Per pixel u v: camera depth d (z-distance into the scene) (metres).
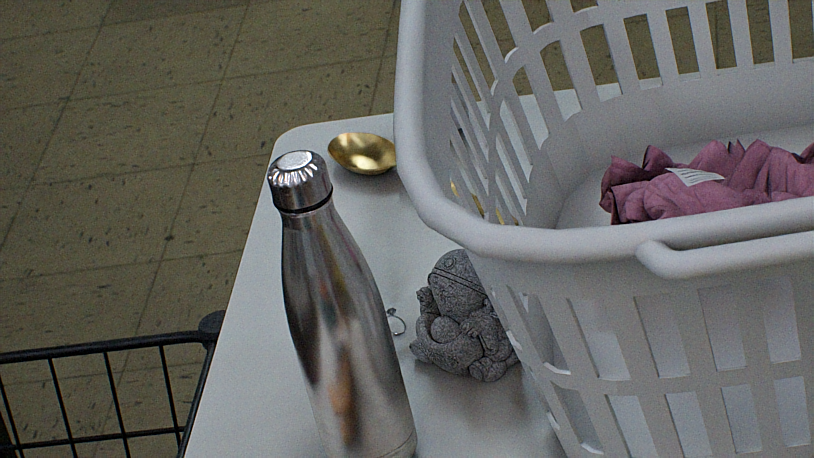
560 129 1.923
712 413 1.477
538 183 1.879
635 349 1.442
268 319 1.874
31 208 3.938
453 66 1.724
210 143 4.003
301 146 2.113
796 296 1.405
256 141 3.974
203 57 4.301
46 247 3.811
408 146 1.500
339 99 4.042
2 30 4.599
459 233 1.407
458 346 1.724
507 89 1.857
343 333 1.581
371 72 4.104
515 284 1.434
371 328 1.591
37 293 3.690
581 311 1.781
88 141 4.107
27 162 4.087
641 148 1.963
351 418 1.618
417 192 1.452
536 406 1.696
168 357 3.448
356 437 1.627
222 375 1.818
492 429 1.683
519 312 1.467
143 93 4.225
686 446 1.611
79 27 4.533
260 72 4.197
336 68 4.147
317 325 1.578
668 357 1.706
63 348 2.176
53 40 4.507
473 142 1.704
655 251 1.342
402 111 1.544
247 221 3.745
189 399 3.341
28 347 3.556
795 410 1.620
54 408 3.396
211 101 4.139
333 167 2.067
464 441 1.678
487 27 1.844
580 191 1.934
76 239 3.813
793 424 1.607
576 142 1.938
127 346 2.164
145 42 4.410
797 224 1.343
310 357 1.598
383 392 1.617
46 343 3.555
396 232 1.948
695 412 1.642
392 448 1.639
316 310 1.573
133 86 4.258
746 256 1.323
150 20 4.491
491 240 1.388
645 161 1.747
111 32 4.482
